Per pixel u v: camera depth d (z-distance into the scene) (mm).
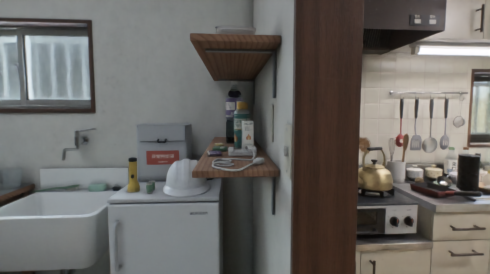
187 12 1714
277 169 780
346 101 571
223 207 1829
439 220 1353
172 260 1260
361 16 559
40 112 1697
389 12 1243
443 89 1869
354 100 572
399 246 1335
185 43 1728
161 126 1500
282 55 741
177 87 1746
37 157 1717
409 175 1788
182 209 1245
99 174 1733
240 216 1842
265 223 1134
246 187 1830
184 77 1744
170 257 1258
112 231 1229
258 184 1428
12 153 1704
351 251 598
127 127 1743
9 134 1694
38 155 1716
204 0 1716
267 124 1059
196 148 1785
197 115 1769
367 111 1842
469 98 1888
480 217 1368
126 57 1709
